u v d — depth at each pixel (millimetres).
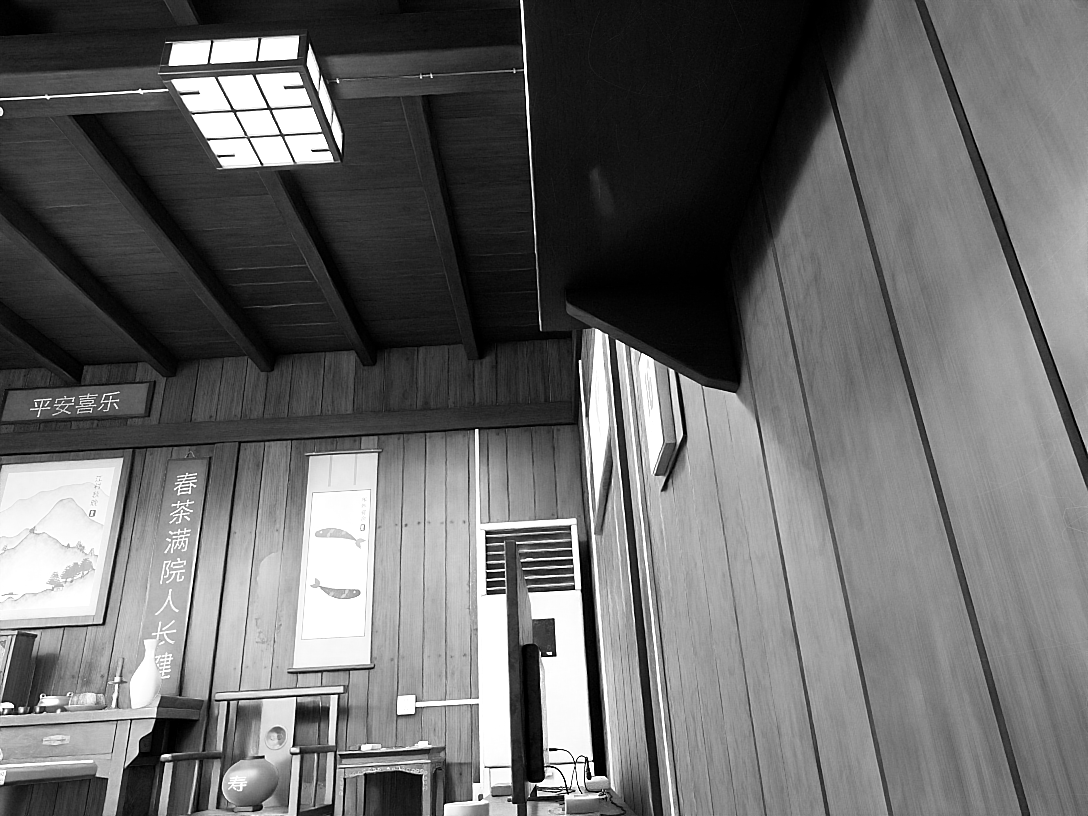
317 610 4058
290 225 3362
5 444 4461
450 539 4205
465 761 3756
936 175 356
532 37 497
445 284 4079
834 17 462
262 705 3745
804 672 587
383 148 3126
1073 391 272
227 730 3731
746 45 512
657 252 728
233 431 4462
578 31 495
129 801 3439
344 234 3637
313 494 4318
